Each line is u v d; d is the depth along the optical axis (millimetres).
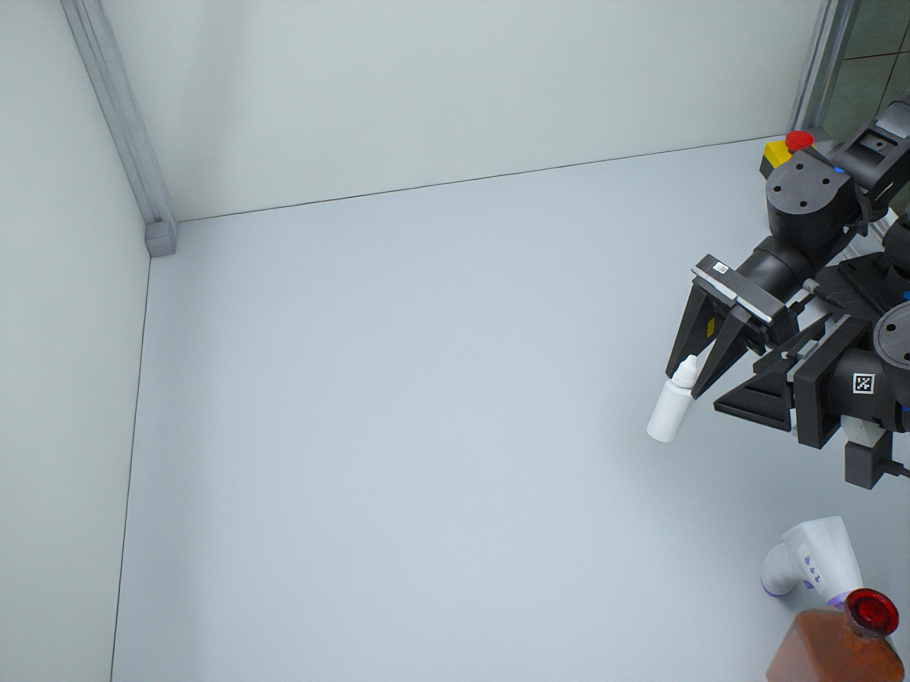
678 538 945
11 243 791
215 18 1152
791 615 878
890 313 623
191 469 1038
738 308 799
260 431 1073
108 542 923
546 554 938
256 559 950
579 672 848
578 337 1159
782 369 700
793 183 762
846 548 764
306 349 1167
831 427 722
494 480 1007
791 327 809
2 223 778
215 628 897
